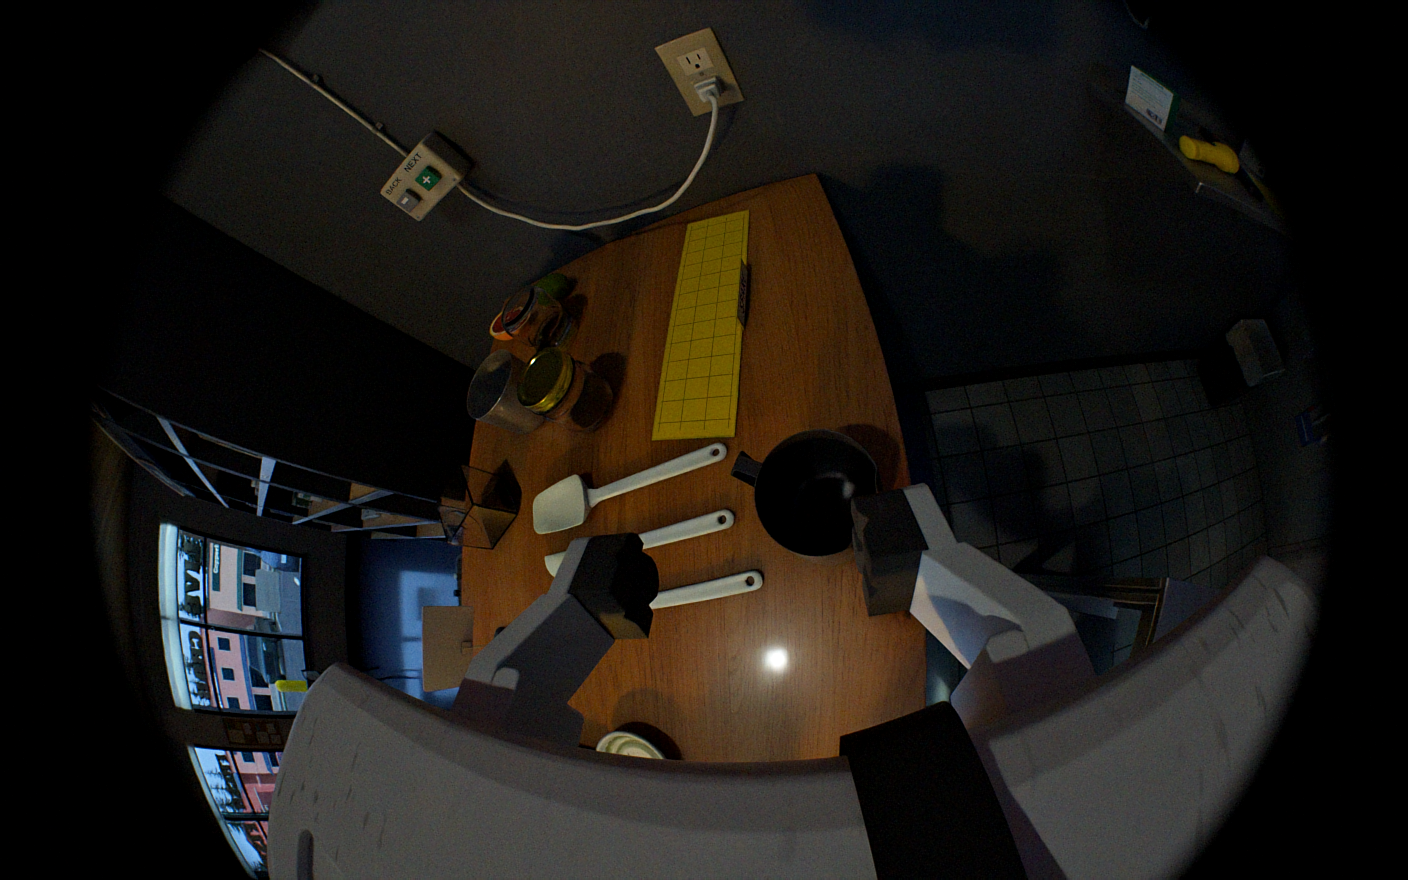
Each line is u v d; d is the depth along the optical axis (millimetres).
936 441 1089
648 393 421
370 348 569
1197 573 510
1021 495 935
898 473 299
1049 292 589
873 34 199
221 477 626
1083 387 890
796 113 331
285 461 378
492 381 473
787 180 434
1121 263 418
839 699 269
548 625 59
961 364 954
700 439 380
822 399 342
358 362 542
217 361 217
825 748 259
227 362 241
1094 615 575
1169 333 559
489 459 515
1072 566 804
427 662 309
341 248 373
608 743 317
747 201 449
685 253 459
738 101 314
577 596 64
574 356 490
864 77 263
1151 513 684
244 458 419
